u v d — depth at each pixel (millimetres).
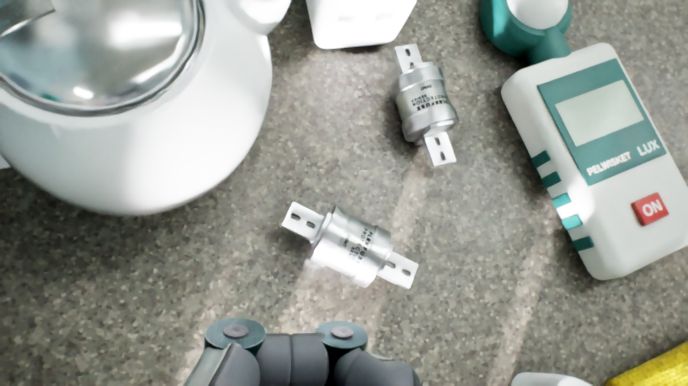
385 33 309
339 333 160
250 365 146
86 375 249
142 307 261
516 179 318
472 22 340
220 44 187
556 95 306
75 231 263
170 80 178
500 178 316
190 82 179
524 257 307
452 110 291
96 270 261
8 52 164
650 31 367
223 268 272
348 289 282
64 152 175
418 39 329
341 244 260
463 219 305
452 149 315
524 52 330
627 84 317
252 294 272
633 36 363
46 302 253
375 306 283
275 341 154
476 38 338
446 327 287
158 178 191
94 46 166
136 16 171
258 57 205
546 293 304
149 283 264
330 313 277
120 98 171
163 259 268
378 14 298
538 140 307
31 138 173
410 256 293
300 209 271
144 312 260
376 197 298
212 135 192
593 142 302
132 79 170
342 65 315
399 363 152
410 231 297
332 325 165
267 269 276
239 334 154
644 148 308
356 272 264
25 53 164
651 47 363
